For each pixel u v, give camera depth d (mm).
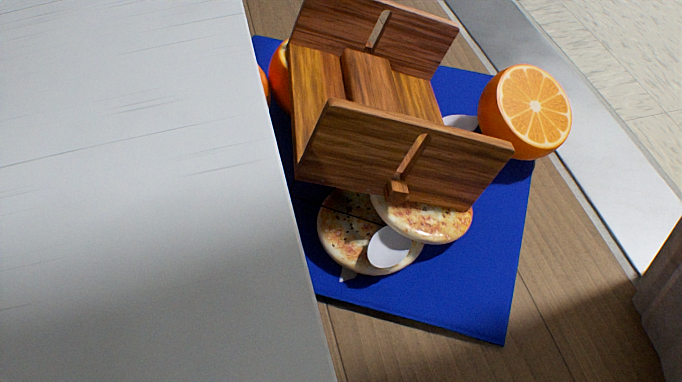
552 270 512
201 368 221
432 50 610
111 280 249
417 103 599
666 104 664
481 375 449
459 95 664
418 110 591
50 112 330
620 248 525
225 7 402
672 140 622
